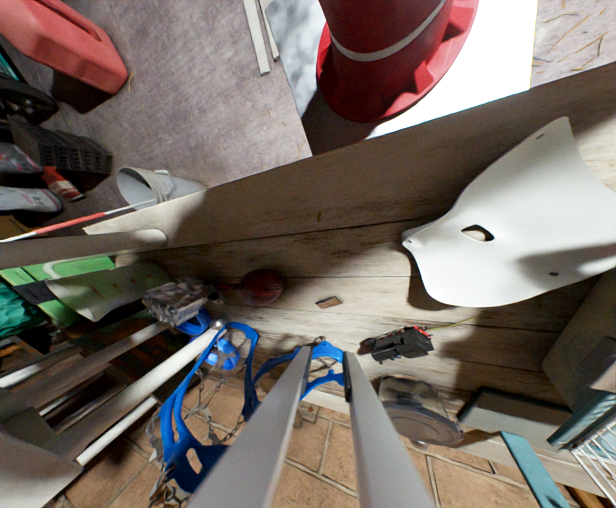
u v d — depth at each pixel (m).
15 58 1.157
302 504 0.586
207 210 0.271
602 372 0.113
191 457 0.755
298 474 0.657
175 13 0.748
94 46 0.832
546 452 0.285
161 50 0.838
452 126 0.138
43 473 0.196
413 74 0.228
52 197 1.884
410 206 0.176
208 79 0.832
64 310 0.640
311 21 0.252
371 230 0.202
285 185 0.209
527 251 0.152
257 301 0.236
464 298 0.175
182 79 0.871
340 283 0.255
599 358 0.126
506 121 0.128
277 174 0.205
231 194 0.241
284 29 0.265
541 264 0.147
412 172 0.161
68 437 0.226
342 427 0.784
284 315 0.341
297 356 0.098
